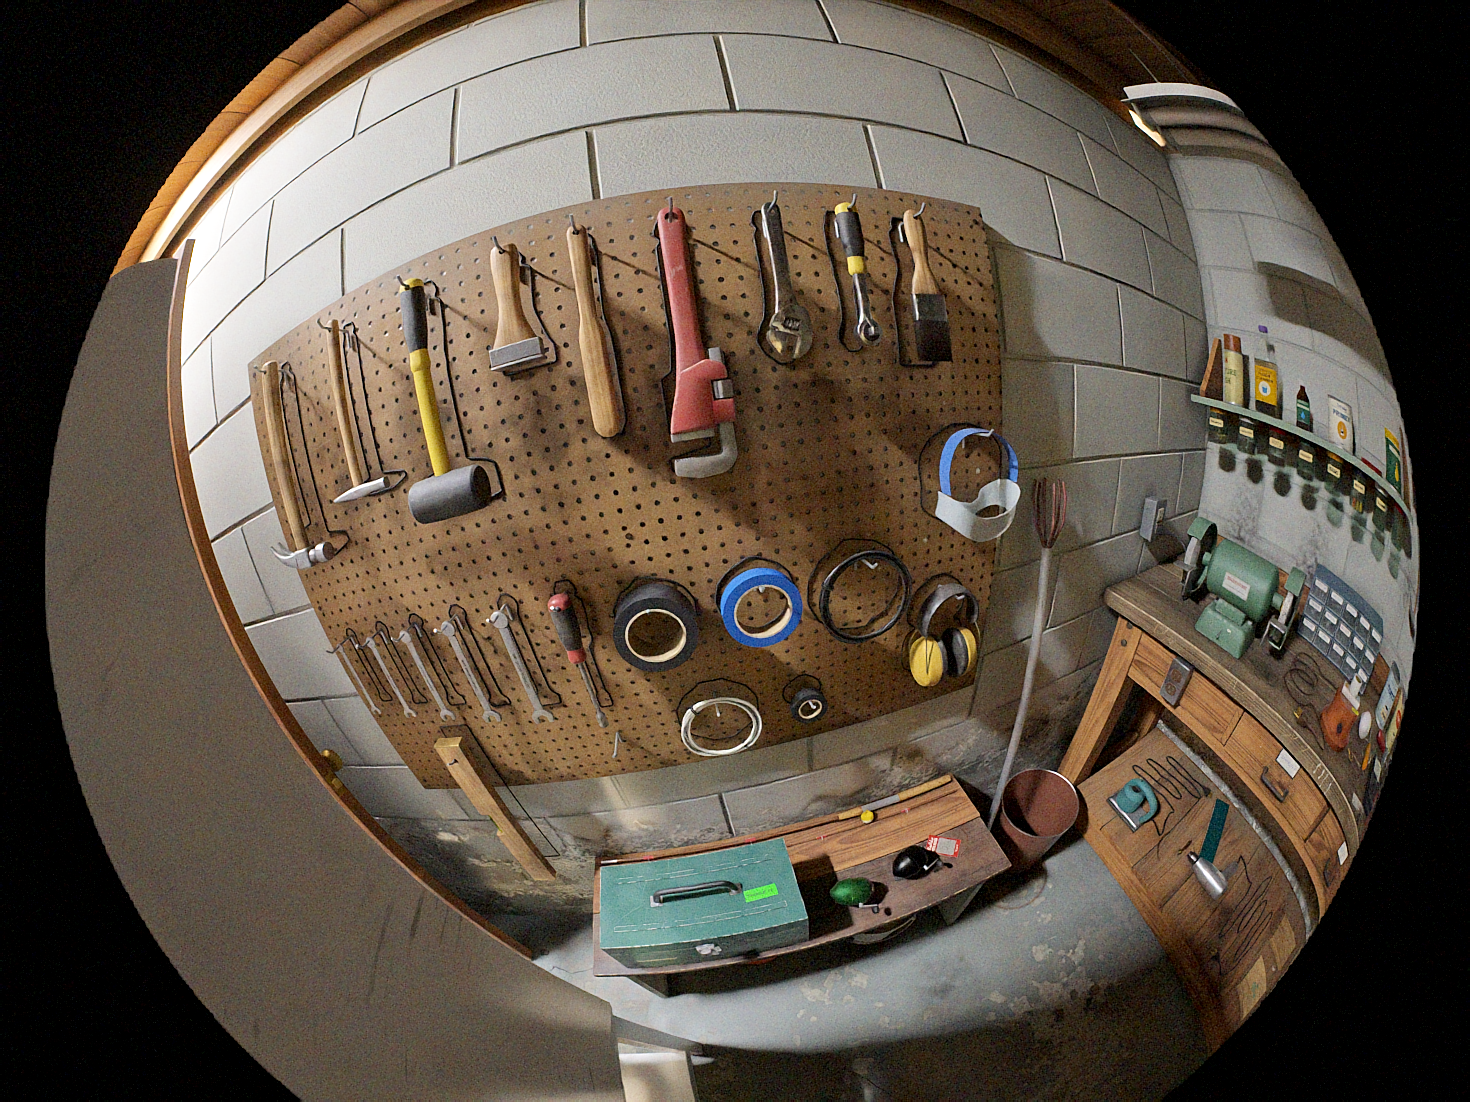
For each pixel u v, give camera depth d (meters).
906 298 0.505
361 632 0.565
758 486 0.584
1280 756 0.273
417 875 0.636
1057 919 0.748
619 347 0.483
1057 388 0.618
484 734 0.677
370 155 0.273
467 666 0.570
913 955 0.821
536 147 0.357
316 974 0.068
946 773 0.988
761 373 0.524
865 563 0.610
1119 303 0.558
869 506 0.623
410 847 0.835
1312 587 0.353
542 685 0.654
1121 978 0.439
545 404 0.494
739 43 0.307
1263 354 0.390
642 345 0.487
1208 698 0.532
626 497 0.561
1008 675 0.884
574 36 0.255
